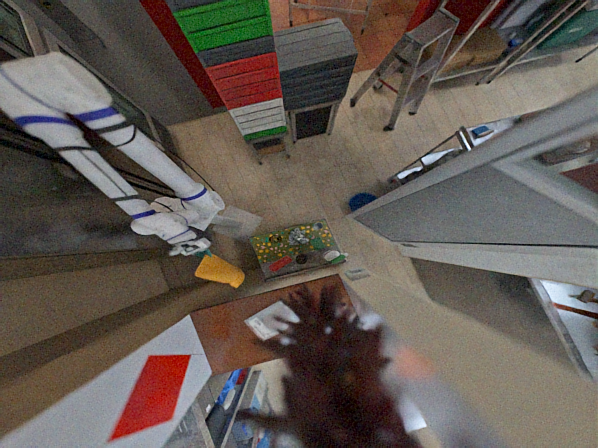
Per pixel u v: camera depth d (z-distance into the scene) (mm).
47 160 709
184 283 1835
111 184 579
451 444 269
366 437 165
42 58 390
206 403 1032
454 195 655
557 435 130
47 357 620
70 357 561
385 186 1906
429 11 1470
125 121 540
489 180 517
